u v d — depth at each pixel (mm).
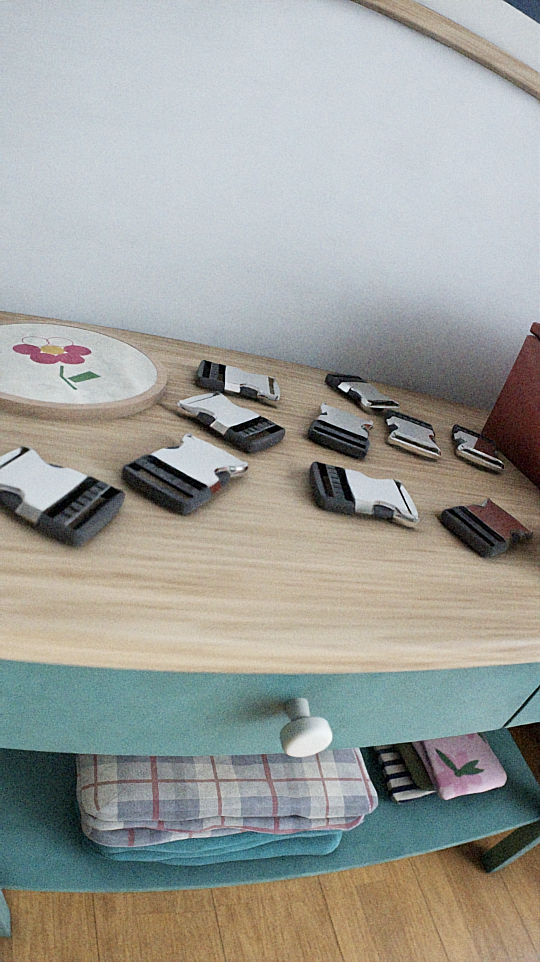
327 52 427
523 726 1256
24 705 270
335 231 539
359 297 587
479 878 864
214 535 294
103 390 382
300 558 299
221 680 290
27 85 388
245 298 561
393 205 533
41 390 355
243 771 573
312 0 392
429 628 280
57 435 330
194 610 243
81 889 526
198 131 452
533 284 619
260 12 393
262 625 247
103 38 379
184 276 533
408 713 361
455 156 511
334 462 413
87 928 632
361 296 587
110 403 367
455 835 724
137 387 402
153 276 526
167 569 260
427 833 719
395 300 598
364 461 431
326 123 470
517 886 857
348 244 550
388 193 524
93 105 415
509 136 505
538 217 568
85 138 432
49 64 381
